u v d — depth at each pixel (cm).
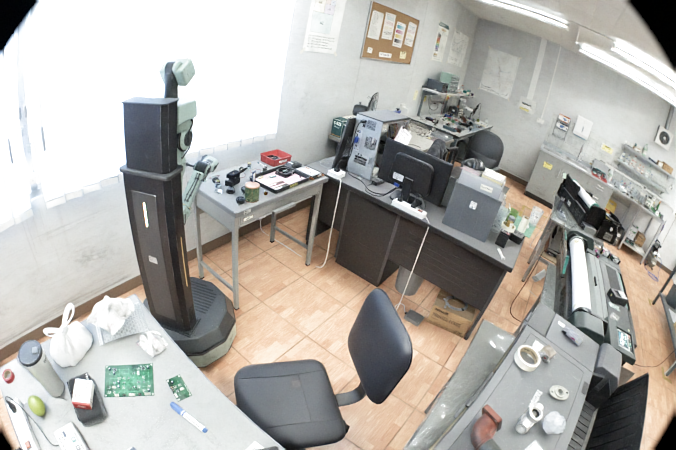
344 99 304.4
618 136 397.2
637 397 70.8
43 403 62.9
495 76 502.1
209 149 204.2
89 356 85.6
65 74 104.9
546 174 461.1
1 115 84.8
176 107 104.8
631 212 423.0
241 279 239.6
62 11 84.7
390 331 104.0
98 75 121.0
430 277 221.6
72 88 111.1
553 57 419.6
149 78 144.7
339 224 253.8
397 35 313.8
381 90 346.8
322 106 284.9
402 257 229.9
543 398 77.7
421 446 84.0
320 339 207.3
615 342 109.2
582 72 397.0
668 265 389.1
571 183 278.1
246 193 179.1
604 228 231.7
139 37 127.1
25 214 117.1
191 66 112.1
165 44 140.9
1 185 99.4
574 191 271.1
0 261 114.5
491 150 371.4
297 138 280.8
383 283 262.3
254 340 197.4
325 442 112.1
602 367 84.6
